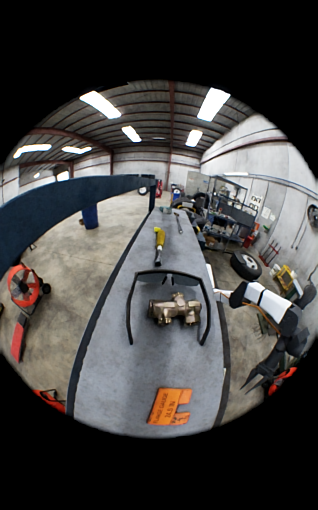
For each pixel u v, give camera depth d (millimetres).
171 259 330
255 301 244
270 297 187
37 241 2460
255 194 3074
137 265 297
